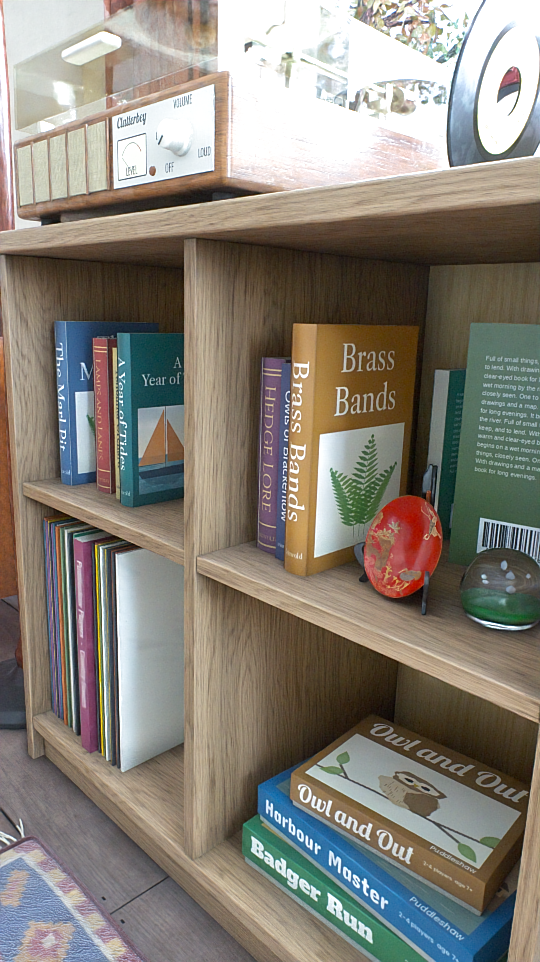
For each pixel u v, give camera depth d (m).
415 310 0.897
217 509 0.723
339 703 0.947
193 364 0.669
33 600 1.038
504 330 0.644
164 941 0.783
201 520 0.711
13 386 0.955
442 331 0.904
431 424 0.763
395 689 1.043
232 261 0.675
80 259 0.978
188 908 0.827
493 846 0.653
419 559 0.610
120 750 0.946
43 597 1.049
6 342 0.946
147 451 0.880
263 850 0.771
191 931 0.797
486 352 0.657
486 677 0.489
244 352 0.708
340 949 0.695
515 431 0.655
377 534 0.649
